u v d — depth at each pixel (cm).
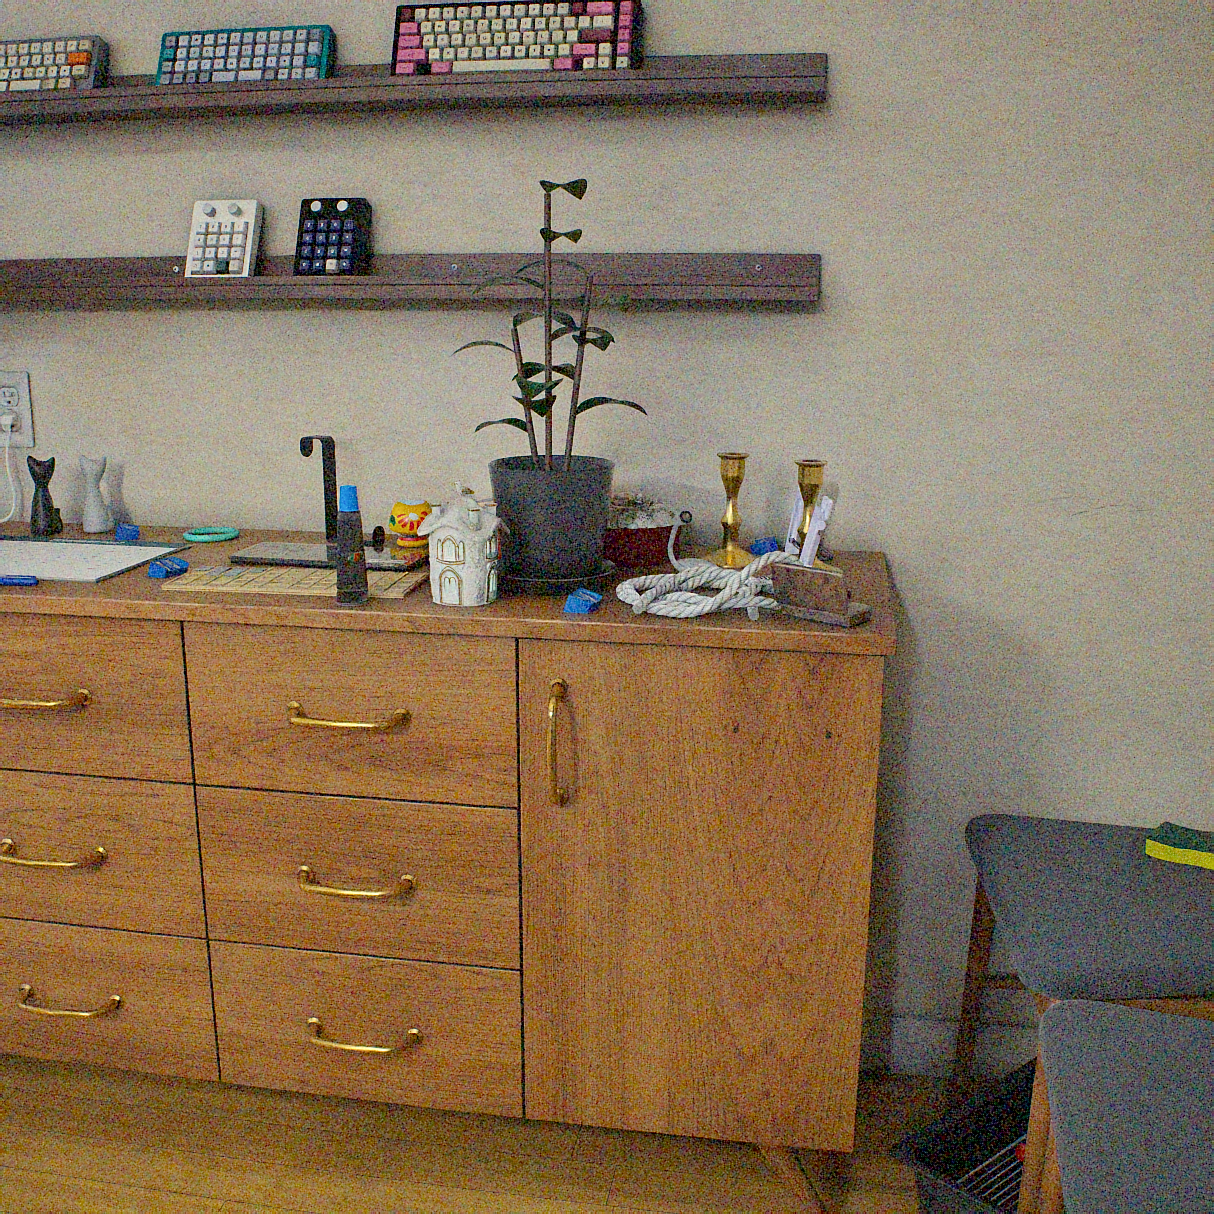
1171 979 135.8
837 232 169.8
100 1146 176.8
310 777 151.0
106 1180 169.9
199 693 150.9
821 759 140.2
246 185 181.4
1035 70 161.2
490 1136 180.7
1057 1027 125.2
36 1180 169.4
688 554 175.0
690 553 175.7
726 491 168.2
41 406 194.5
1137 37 158.3
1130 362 167.4
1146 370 167.3
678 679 140.8
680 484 181.1
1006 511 174.5
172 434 192.0
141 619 150.0
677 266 173.2
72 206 186.4
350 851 152.4
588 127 172.0
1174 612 173.8
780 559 140.0
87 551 173.1
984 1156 172.8
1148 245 163.8
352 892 148.6
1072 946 140.9
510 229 176.8
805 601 139.0
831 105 166.3
